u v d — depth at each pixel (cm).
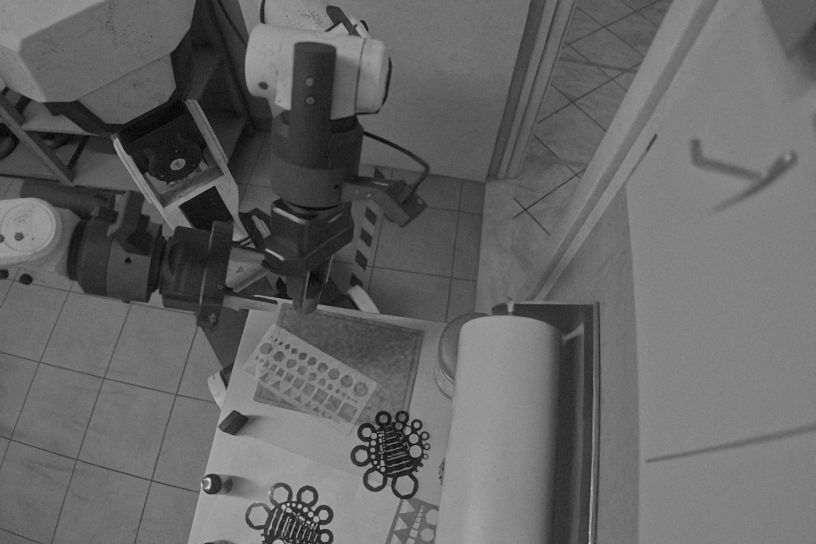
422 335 84.7
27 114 152.9
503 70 146.1
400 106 168.9
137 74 61.6
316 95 36.5
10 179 199.3
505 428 43.2
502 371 45.7
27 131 153.7
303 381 80.6
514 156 188.4
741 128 24.2
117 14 51.6
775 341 19.7
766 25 22.1
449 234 189.1
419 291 178.1
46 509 139.0
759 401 20.1
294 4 60.3
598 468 41.5
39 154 164.8
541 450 42.9
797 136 19.5
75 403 155.6
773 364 19.6
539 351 46.8
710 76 27.9
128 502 142.0
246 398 79.4
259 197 195.5
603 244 49.8
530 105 162.9
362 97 40.4
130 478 145.4
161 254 48.0
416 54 146.9
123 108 64.6
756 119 22.8
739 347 22.4
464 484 42.3
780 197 20.5
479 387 46.0
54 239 41.3
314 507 72.0
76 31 49.9
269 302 53.0
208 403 157.8
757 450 19.5
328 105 37.9
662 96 38.5
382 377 81.2
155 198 86.4
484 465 42.1
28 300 172.6
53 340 165.7
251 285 137.8
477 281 180.4
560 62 236.5
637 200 38.4
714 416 23.5
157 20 55.8
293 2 60.1
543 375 46.0
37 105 154.9
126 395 157.8
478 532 39.5
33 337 165.9
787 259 19.6
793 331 18.6
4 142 188.9
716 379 23.9
